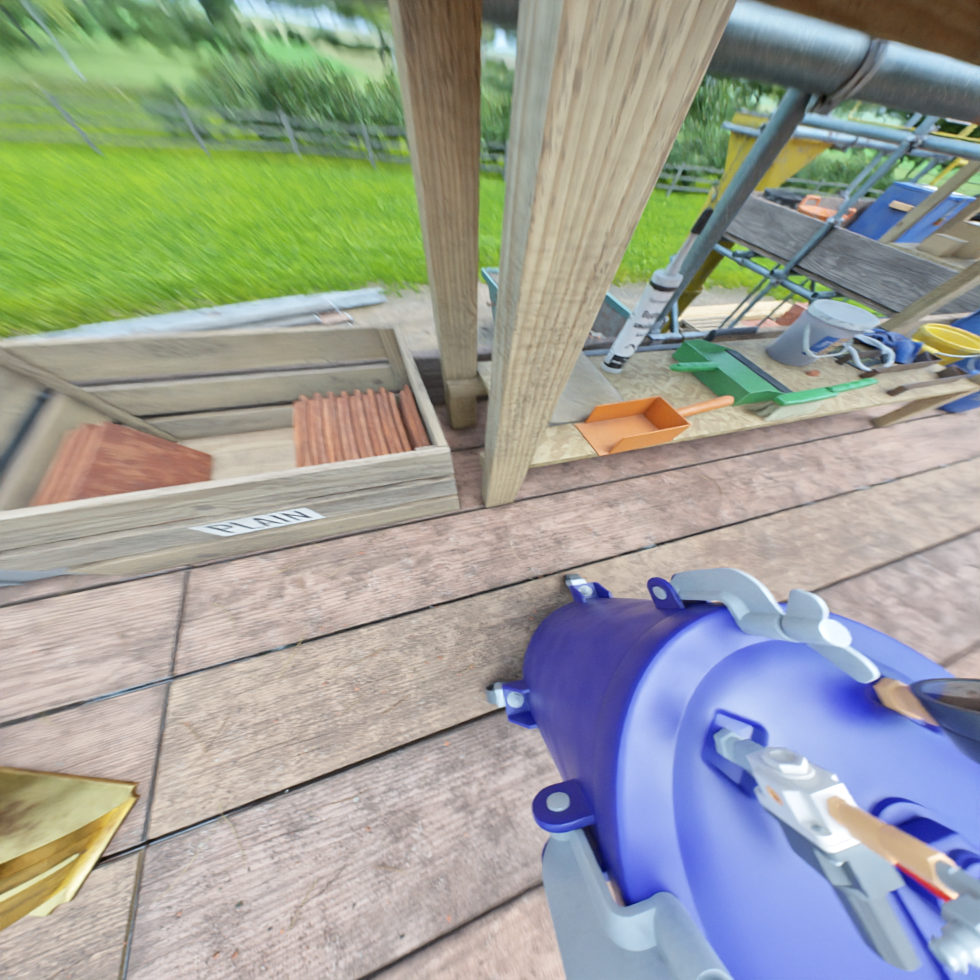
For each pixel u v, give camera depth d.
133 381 0.542
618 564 0.610
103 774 0.377
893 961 0.102
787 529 0.703
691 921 0.125
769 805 0.130
